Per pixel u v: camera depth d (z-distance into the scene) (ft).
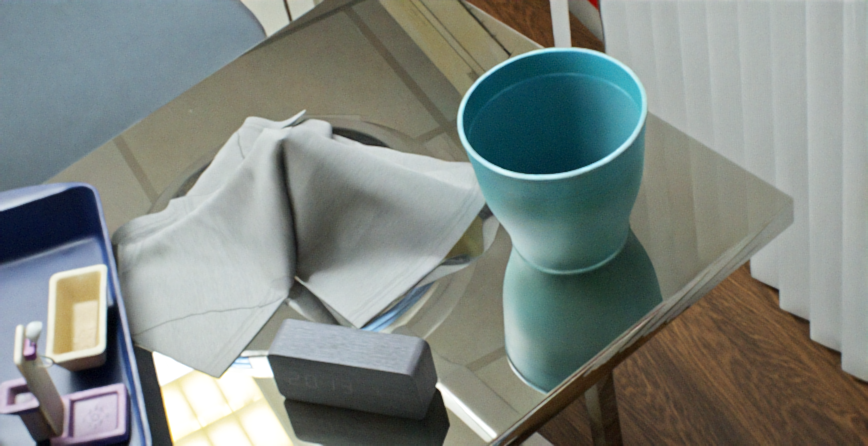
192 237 6.009
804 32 7.946
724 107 9.033
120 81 7.723
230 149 6.310
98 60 7.677
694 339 9.571
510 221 5.489
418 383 5.242
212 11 7.717
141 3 7.654
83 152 7.780
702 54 9.043
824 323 9.147
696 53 9.068
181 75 7.778
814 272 8.917
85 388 5.669
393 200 5.738
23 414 5.418
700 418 9.196
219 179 6.216
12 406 5.383
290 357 5.328
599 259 5.659
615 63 5.520
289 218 5.740
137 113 7.790
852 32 7.436
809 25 7.746
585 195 5.309
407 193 5.739
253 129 6.374
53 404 5.447
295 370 5.373
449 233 5.771
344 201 5.746
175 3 7.676
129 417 5.551
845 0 7.353
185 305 5.855
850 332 8.872
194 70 7.783
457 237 5.776
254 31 7.807
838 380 9.217
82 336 5.775
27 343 5.266
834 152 8.183
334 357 5.289
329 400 5.438
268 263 5.822
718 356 9.461
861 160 7.929
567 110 5.767
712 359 9.454
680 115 9.699
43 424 5.484
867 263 8.395
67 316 5.812
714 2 8.550
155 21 7.684
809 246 8.980
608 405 7.664
